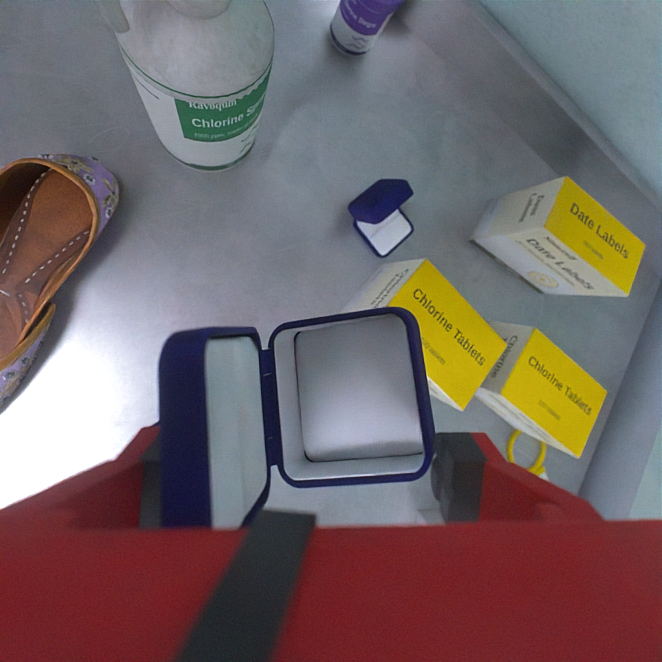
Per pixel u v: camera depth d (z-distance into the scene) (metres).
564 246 0.369
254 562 0.053
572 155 0.489
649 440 0.487
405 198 0.375
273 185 0.391
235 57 0.213
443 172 0.466
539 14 0.387
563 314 0.513
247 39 0.214
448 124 0.476
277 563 0.053
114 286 0.334
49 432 0.308
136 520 0.090
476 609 0.053
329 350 0.144
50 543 0.057
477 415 0.451
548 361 0.371
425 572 0.058
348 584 0.055
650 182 0.479
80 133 0.336
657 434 0.484
